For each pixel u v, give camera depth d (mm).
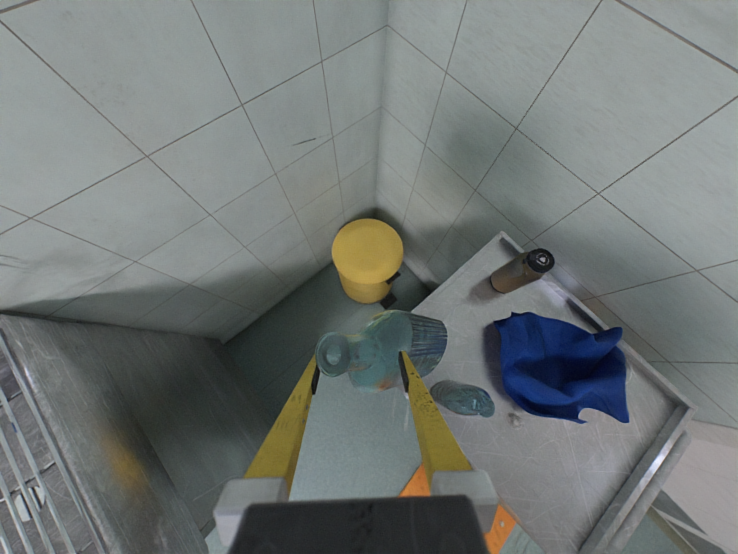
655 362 622
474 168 669
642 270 511
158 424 621
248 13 419
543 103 460
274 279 1171
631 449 495
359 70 642
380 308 1417
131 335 754
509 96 496
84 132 395
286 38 482
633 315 588
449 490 96
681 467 863
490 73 496
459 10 470
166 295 778
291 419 128
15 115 341
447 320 555
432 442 117
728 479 744
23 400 566
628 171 429
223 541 93
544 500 465
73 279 553
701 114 335
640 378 534
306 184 828
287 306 1403
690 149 361
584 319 566
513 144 549
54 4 301
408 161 865
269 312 1390
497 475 474
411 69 627
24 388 460
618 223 490
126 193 496
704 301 464
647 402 520
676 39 314
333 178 901
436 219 955
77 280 560
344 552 69
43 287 524
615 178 448
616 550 480
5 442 436
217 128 518
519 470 477
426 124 701
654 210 435
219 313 1068
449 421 497
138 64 379
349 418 1253
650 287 520
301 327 1372
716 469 754
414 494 1161
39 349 501
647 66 344
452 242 970
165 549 447
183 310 889
